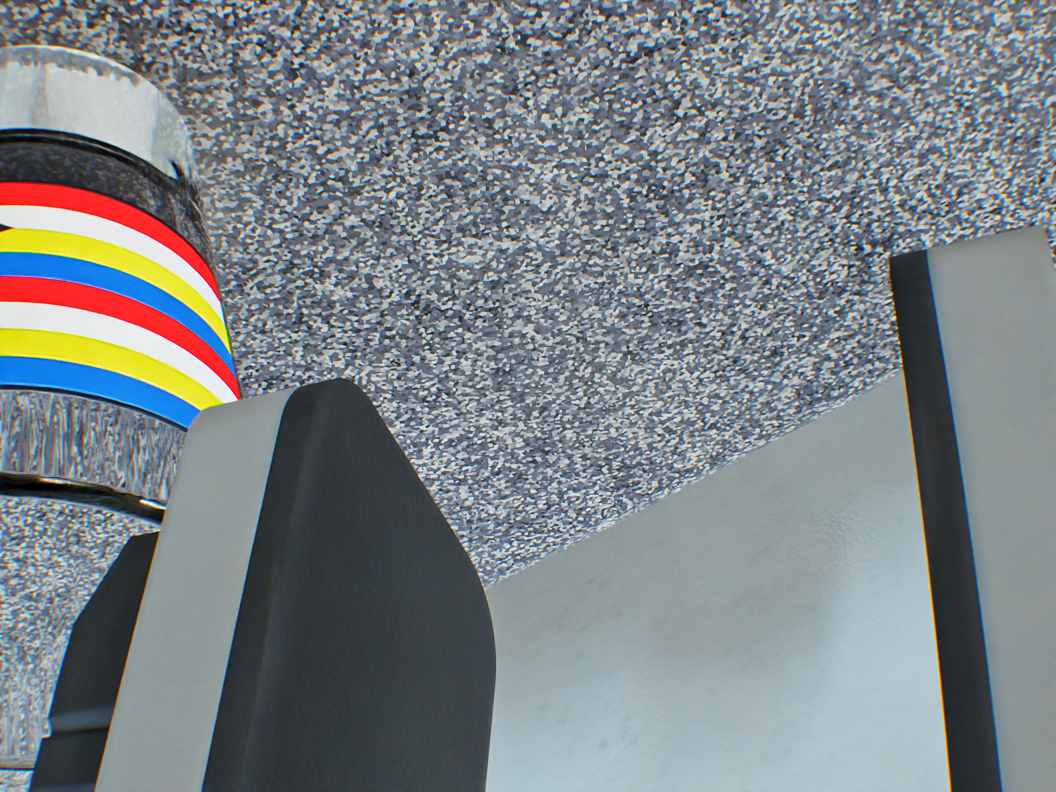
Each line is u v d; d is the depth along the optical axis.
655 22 0.167
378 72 0.167
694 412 0.222
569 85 0.172
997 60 0.178
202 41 0.159
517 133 0.176
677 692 1.357
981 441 0.057
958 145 0.188
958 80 0.180
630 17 0.166
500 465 0.224
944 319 0.061
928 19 0.172
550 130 0.177
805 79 0.176
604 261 0.195
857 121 0.183
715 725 1.320
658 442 0.226
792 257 0.200
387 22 0.161
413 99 0.170
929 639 1.240
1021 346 0.059
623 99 0.175
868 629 1.277
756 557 1.373
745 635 1.344
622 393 0.216
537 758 1.410
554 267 0.194
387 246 0.187
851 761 1.231
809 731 1.266
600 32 0.167
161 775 0.060
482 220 0.186
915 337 0.061
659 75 0.173
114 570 0.075
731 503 1.415
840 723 1.253
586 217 0.189
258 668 0.062
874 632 1.273
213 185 0.175
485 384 0.210
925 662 1.233
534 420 0.217
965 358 0.060
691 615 1.385
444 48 0.165
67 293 0.130
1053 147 0.191
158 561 0.068
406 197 0.181
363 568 0.073
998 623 0.051
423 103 0.171
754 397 0.221
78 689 0.070
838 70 0.176
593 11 0.164
